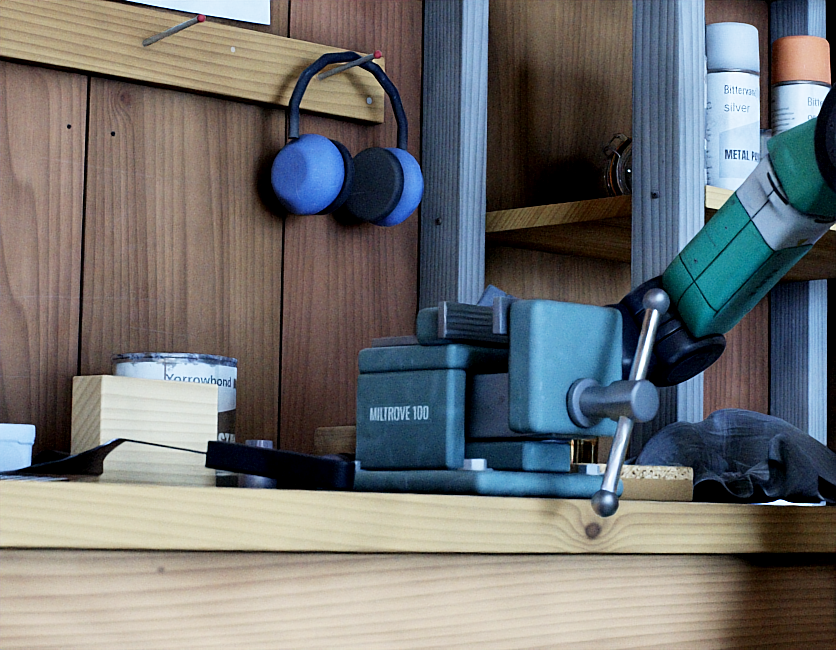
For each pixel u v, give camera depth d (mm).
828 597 1801
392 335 2344
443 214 2349
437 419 1592
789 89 2375
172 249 2152
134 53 2106
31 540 1254
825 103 1618
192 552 1364
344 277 2302
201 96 2186
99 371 2086
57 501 1268
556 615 1581
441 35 2371
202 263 2176
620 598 1628
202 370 1913
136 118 2130
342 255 2302
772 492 1814
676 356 1795
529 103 2505
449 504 1480
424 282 2363
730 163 2309
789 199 1665
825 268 2609
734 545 1682
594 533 1575
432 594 1499
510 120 2482
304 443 2254
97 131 2098
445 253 2342
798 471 1797
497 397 1578
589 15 2582
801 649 1774
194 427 1762
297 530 1389
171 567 1352
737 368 2735
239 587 1387
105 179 2102
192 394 1762
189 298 2163
